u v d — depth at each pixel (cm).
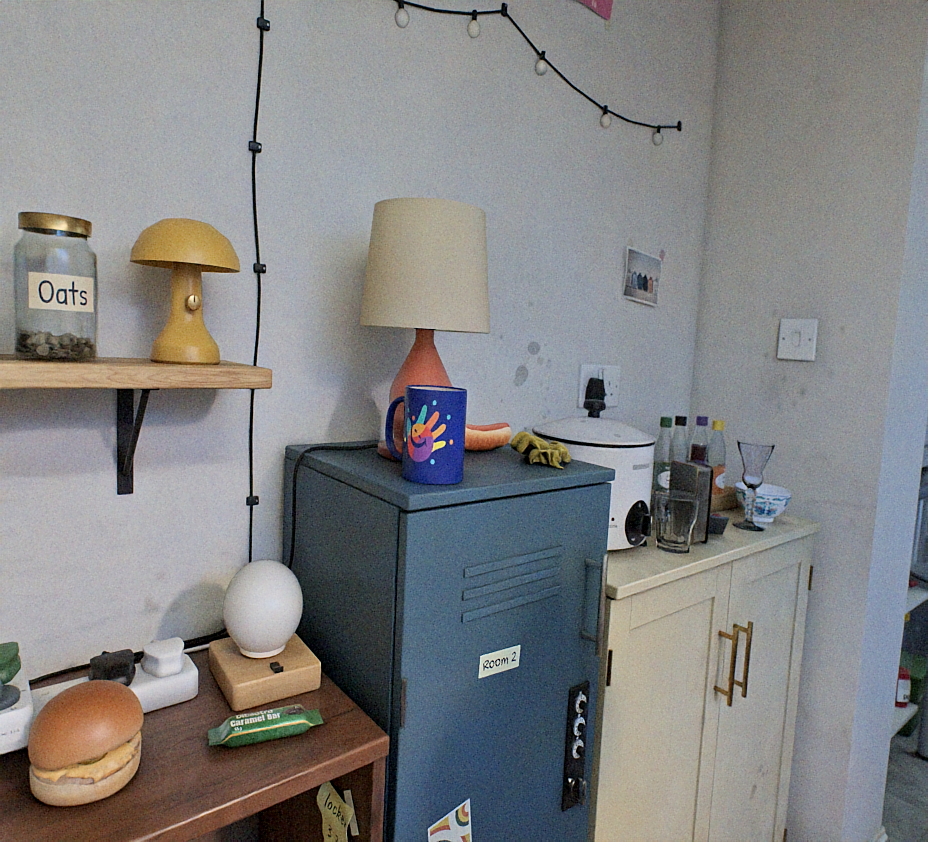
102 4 79.6
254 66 92.1
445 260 85.5
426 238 85.1
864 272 141.4
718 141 167.5
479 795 84.8
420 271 85.1
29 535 80.2
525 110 126.2
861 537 142.9
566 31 131.2
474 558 79.9
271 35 93.2
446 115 114.3
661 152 155.8
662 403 166.9
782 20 154.2
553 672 92.1
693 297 171.2
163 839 57.7
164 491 90.0
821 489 149.3
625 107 145.5
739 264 163.7
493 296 125.7
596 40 137.2
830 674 148.6
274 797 64.5
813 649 151.4
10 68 74.4
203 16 87.1
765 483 159.5
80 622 84.9
